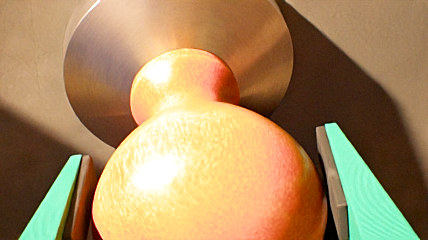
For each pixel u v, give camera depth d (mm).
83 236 162
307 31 223
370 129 248
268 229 156
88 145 236
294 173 158
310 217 161
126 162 158
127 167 157
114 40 199
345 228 153
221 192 152
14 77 218
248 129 158
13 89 221
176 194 152
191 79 192
